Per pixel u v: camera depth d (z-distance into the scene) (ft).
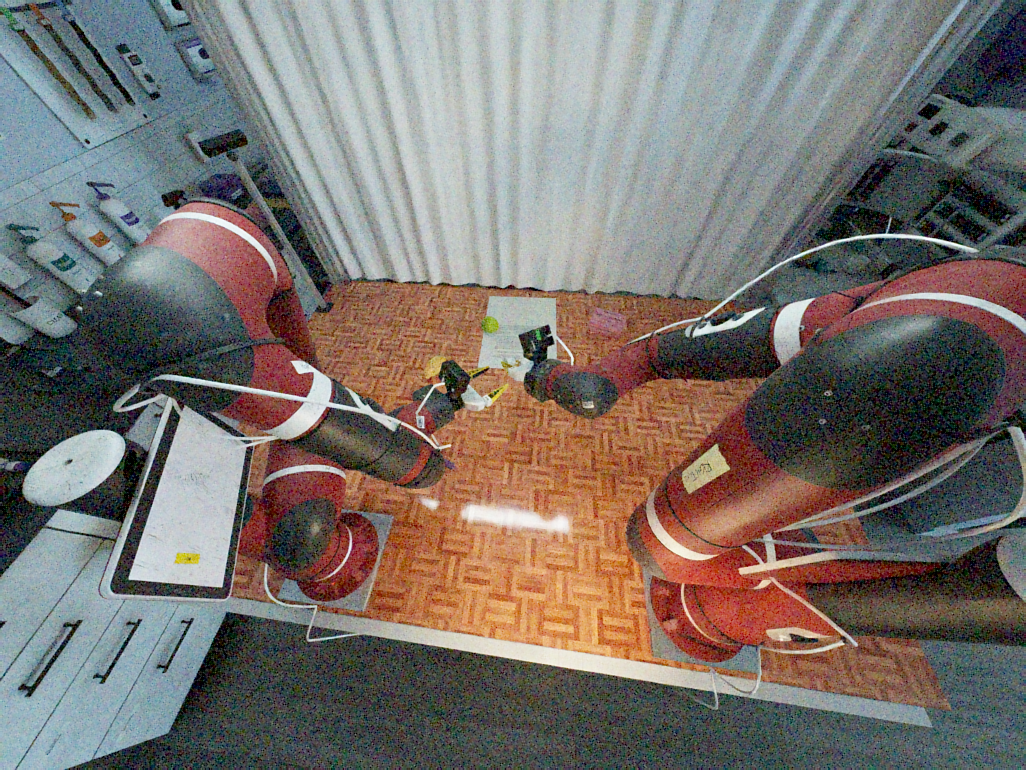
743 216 3.611
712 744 3.823
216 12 2.807
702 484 1.081
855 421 0.678
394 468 1.560
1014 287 0.659
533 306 4.522
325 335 4.300
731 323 1.393
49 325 3.658
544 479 3.082
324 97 3.200
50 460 1.059
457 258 4.500
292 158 3.685
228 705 4.135
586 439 3.314
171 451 1.329
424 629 2.445
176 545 1.246
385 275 4.959
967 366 0.569
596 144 3.231
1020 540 0.854
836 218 4.981
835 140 2.995
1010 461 4.124
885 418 0.636
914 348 0.605
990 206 3.542
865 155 2.912
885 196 4.609
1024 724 3.849
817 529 2.764
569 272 4.466
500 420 3.472
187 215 1.006
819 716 3.934
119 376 3.407
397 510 2.952
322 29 2.810
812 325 1.102
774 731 3.871
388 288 4.847
